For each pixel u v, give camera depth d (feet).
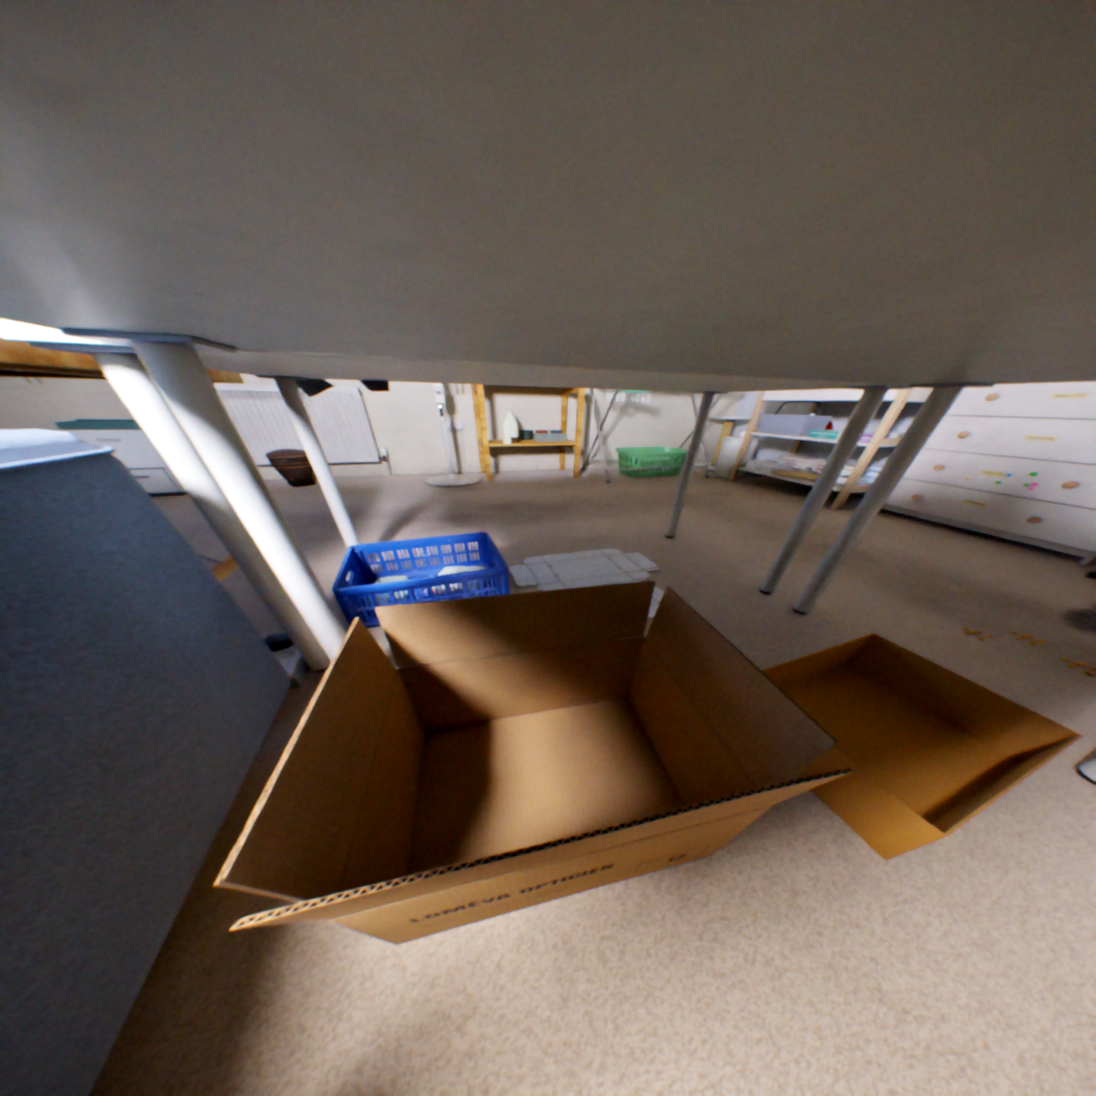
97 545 1.034
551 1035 1.012
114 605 1.048
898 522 5.722
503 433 7.626
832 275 0.408
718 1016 1.050
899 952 1.181
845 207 0.270
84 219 0.314
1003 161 0.217
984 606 3.298
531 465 9.360
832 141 0.204
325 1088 0.927
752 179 0.239
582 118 0.191
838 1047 1.003
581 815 1.544
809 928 1.231
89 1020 0.816
